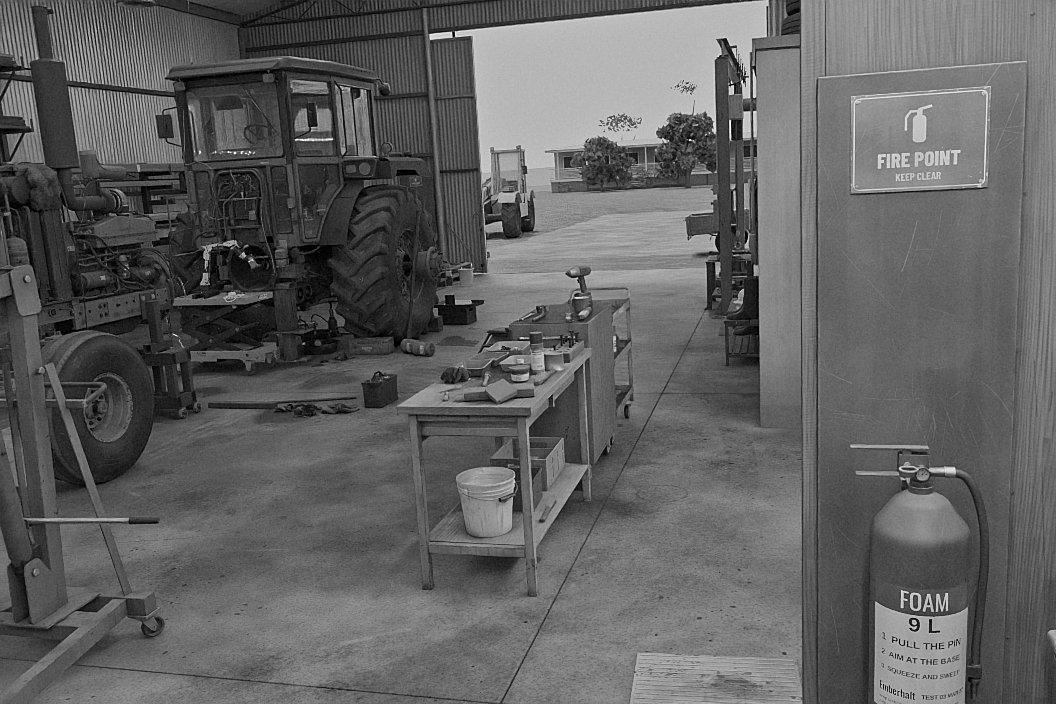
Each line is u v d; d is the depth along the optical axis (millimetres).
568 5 16439
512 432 4011
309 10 17646
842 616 1956
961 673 1745
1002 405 1796
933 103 1720
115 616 3765
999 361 1782
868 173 1771
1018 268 1742
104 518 3678
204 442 6938
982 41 1701
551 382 4314
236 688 3467
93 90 14174
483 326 11623
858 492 1897
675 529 4746
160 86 15709
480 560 4501
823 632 1973
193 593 4316
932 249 1773
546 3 16536
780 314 6290
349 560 4592
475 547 4111
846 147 1775
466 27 16859
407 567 4469
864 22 1744
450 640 3735
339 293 9937
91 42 14127
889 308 1813
